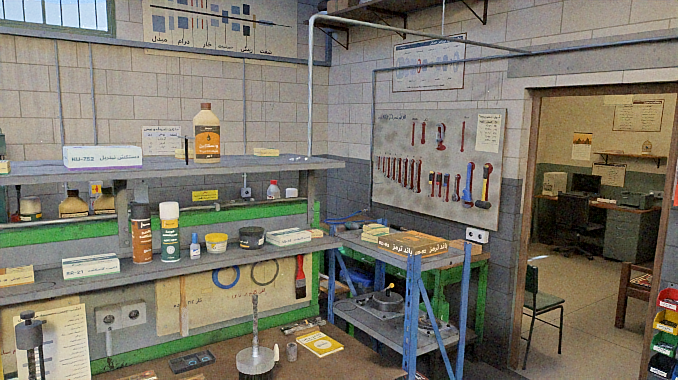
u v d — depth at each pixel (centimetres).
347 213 493.0
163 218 163.6
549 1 295.8
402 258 183.3
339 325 417.9
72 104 367.8
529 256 647.9
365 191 465.0
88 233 164.8
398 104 416.5
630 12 258.5
